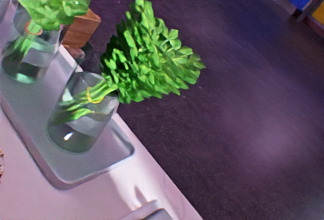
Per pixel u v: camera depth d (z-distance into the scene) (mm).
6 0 792
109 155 619
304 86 3309
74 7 514
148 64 459
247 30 3638
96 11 2786
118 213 555
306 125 2874
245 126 2548
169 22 3120
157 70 447
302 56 3741
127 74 478
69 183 530
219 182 2089
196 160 2135
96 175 569
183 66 480
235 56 3176
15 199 507
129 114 2173
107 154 619
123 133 639
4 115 594
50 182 543
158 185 621
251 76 3052
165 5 3303
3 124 581
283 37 3879
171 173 1993
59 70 710
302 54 3775
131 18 485
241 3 4058
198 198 1950
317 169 2542
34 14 538
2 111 597
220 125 2445
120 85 494
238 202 2043
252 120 2630
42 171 553
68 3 514
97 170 565
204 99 2572
